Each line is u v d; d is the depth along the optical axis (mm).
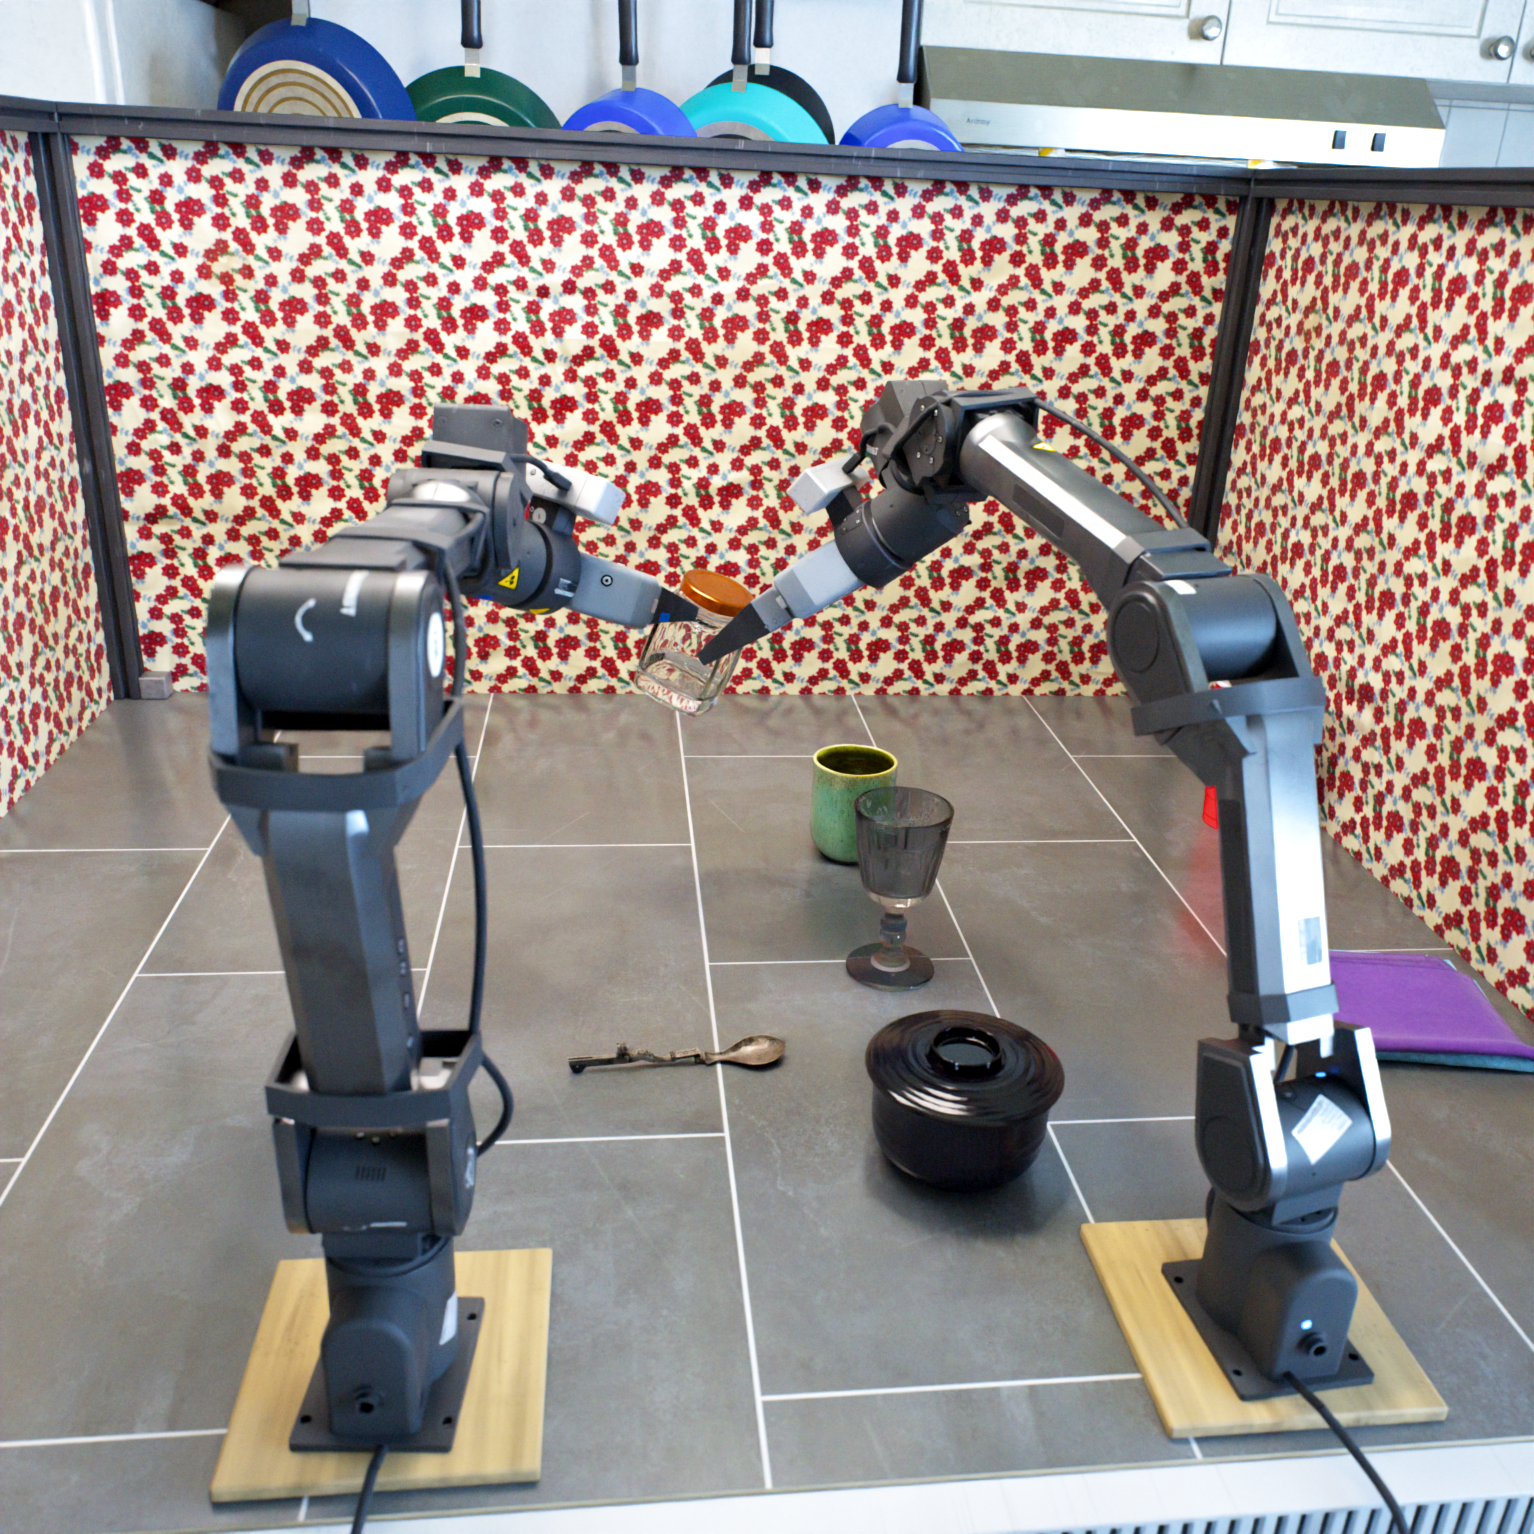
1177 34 2048
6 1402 719
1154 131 1988
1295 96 2029
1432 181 1227
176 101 1908
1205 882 1338
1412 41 2088
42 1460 688
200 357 1529
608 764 1531
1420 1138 984
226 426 1560
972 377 1639
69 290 1466
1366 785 1383
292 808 549
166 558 1609
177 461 1569
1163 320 1640
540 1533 669
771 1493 696
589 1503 684
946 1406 747
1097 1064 1048
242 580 558
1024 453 907
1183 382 1672
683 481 1646
